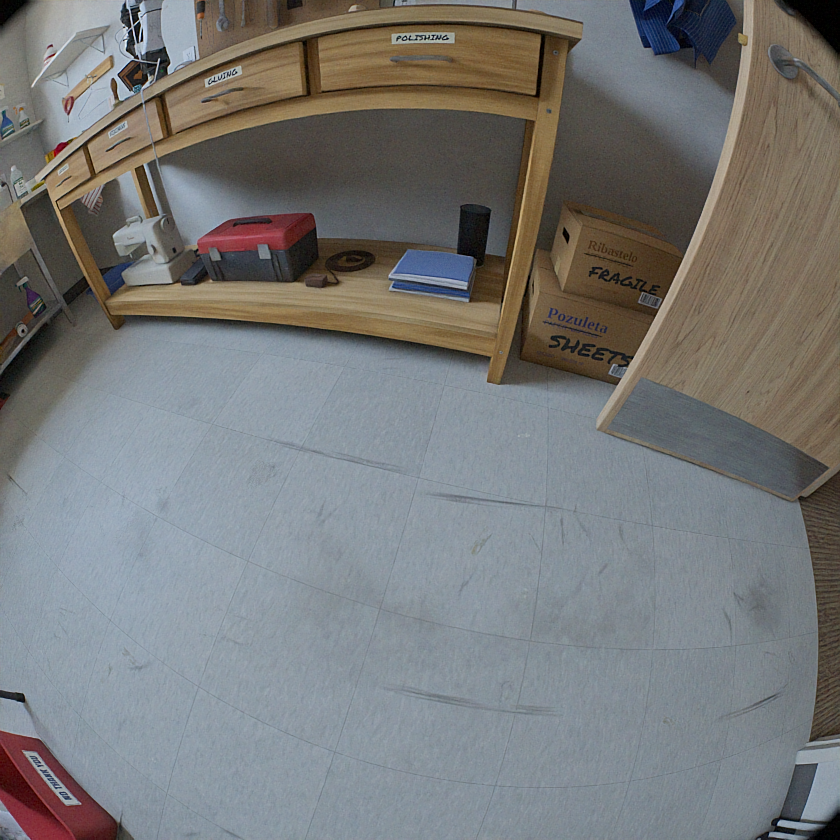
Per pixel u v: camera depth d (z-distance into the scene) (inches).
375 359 39.86
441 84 15.02
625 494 28.91
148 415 35.15
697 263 16.41
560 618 22.63
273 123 33.89
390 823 13.20
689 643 19.50
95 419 34.95
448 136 32.73
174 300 39.51
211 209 47.43
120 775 11.40
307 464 31.27
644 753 14.41
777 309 14.51
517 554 26.06
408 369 38.80
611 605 22.80
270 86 16.02
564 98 24.27
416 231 45.41
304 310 36.42
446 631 22.57
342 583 24.79
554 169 32.39
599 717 17.31
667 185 27.57
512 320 30.25
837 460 17.64
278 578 24.80
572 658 20.59
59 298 45.29
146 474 30.15
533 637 21.92
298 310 36.61
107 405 36.45
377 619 23.15
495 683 20.00
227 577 24.53
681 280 18.14
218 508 28.29
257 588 24.18
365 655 21.48
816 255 9.39
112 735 13.80
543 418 34.54
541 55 12.66
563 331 34.77
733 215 12.33
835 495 25.13
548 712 18.21
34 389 40.08
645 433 30.38
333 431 33.56
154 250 37.98
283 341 42.40
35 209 37.56
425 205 41.70
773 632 17.37
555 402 35.91
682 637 19.99
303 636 22.13
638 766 13.78
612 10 11.61
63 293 57.96
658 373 24.77
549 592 23.98
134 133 18.36
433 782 15.44
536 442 32.70
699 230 15.09
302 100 17.53
